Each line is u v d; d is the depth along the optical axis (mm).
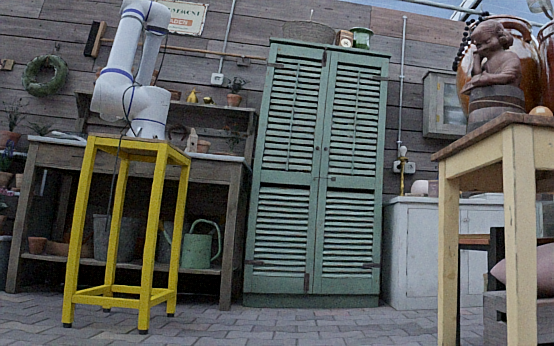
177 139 2702
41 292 1843
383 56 3038
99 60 2620
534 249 915
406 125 3366
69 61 2532
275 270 2390
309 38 2931
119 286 1733
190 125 2763
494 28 1261
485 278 1796
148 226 1545
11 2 2441
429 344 1667
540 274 988
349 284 2504
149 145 1634
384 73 2988
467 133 1189
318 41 2964
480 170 1480
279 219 2474
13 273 1702
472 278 2689
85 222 2326
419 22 3675
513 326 865
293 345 1539
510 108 1157
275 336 1662
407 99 3431
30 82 2299
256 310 2204
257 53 3083
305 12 3317
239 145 2855
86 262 1883
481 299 2669
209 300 2362
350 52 2964
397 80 3448
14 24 2419
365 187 2715
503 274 1141
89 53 2544
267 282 2332
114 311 1725
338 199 2644
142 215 2484
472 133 1146
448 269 1315
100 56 2629
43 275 2107
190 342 1416
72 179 2323
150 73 2102
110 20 2715
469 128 1177
